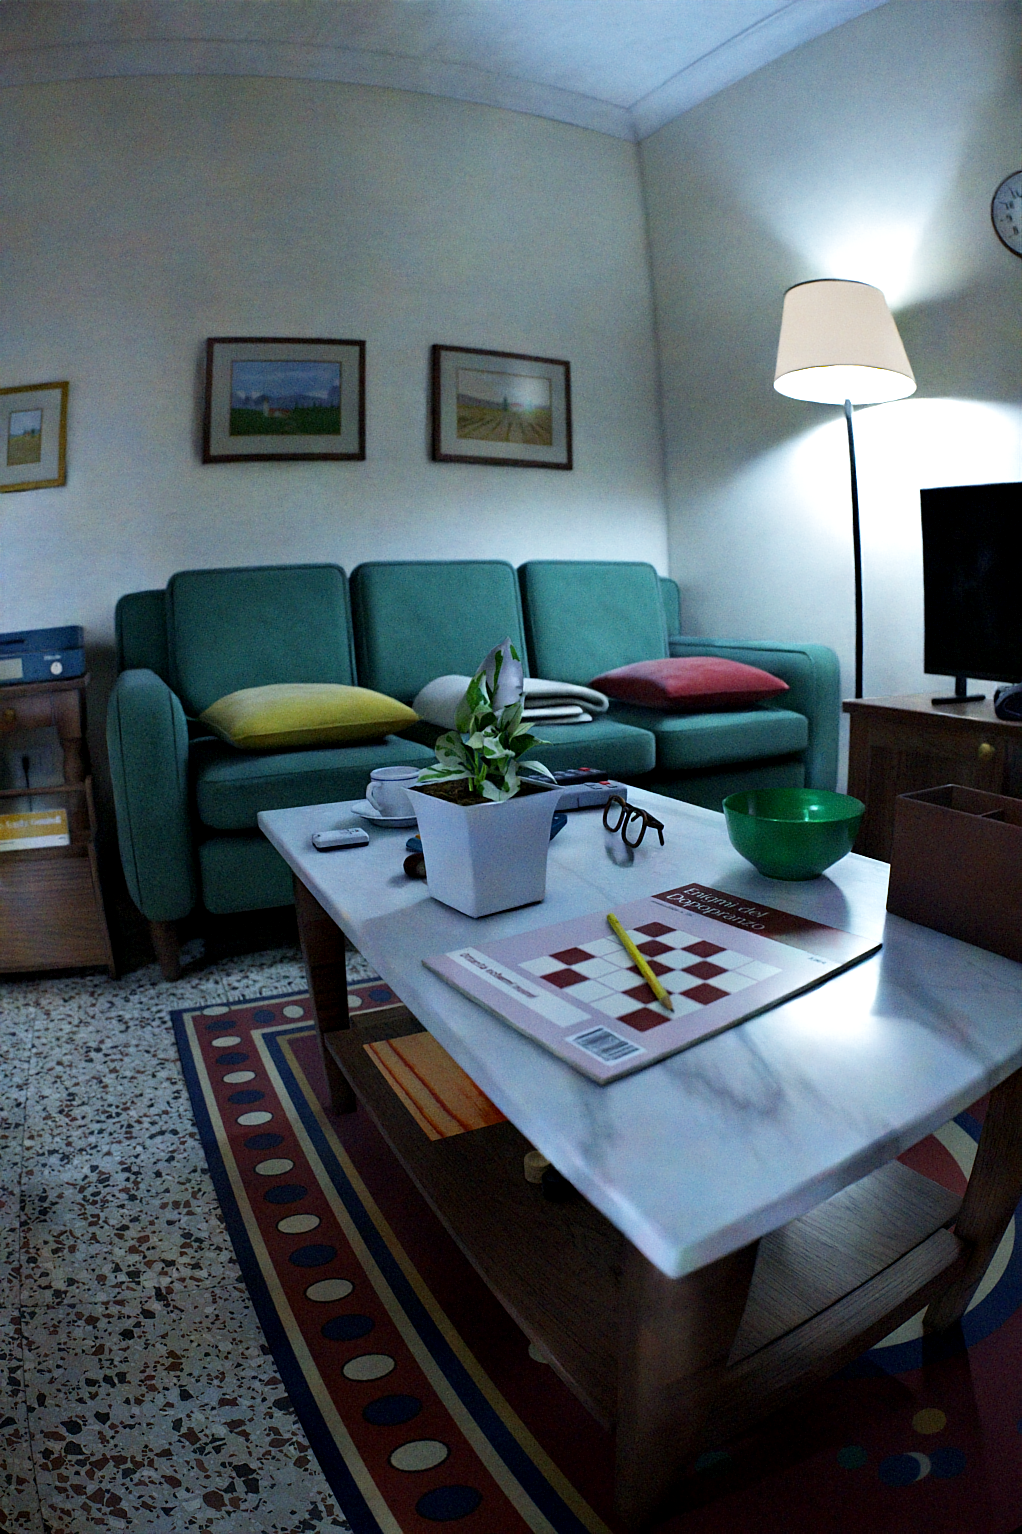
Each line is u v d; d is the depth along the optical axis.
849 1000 0.498
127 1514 0.394
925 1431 0.468
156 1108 1.102
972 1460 0.411
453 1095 0.919
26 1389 0.514
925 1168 0.881
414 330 2.430
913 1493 0.397
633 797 1.110
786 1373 0.466
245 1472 0.481
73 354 1.971
